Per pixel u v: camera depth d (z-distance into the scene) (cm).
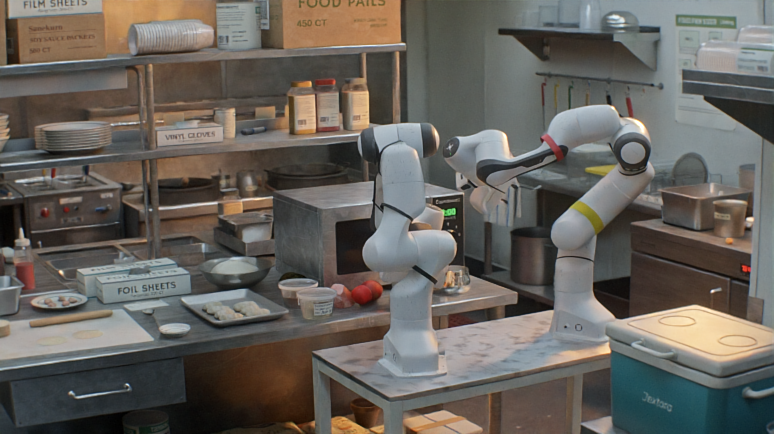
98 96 669.9
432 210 356.6
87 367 313.1
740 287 431.4
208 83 700.8
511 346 336.9
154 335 333.6
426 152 323.9
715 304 444.7
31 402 307.9
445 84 752.2
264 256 434.7
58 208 589.9
